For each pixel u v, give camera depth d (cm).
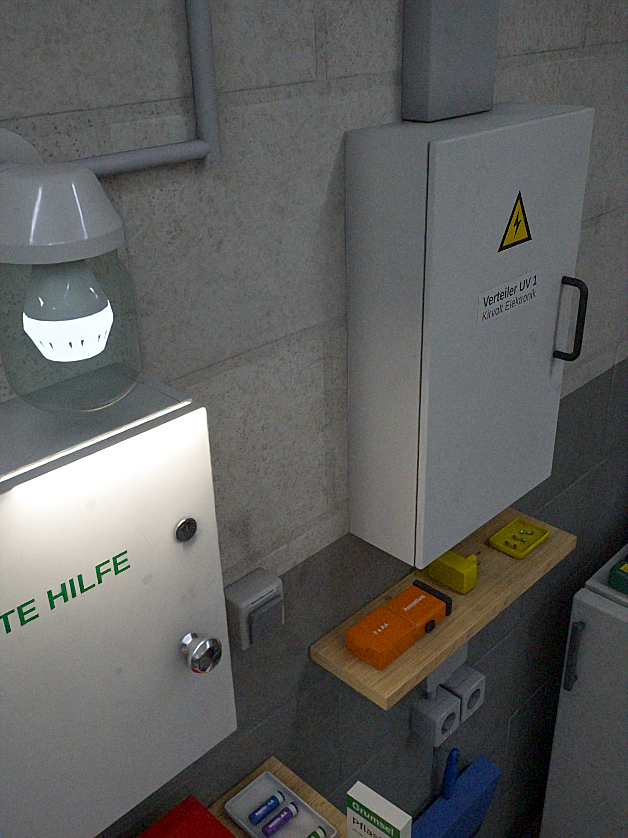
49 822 67.6
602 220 133.0
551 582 164.4
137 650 68.7
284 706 110.4
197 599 72.1
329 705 118.4
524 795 192.8
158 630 69.8
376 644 105.6
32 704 62.5
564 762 168.6
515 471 110.8
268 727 109.1
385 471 99.2
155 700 72.2
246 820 102.5
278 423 92.1
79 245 52.9
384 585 119.1
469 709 141.8
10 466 57.9
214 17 70.5
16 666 60.3
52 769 66.0
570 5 107.7
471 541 129.6
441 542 102.3
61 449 59.9
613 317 146.9
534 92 108.0
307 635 109.0
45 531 58.5
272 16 74.8
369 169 84.9
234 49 72.9
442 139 79.2
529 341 102.6
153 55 67.6
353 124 86.2
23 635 59.9
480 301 91.7
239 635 93.1
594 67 116.6
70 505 59.4
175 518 67.2
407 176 81.8
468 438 99.2
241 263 81.1
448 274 85.8
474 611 115.0
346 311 94.6
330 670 108.2
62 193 52.3
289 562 101.4
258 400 88.7
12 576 57.7
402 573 121.7
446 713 135.2
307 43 78.6
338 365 96.5
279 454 93.9
